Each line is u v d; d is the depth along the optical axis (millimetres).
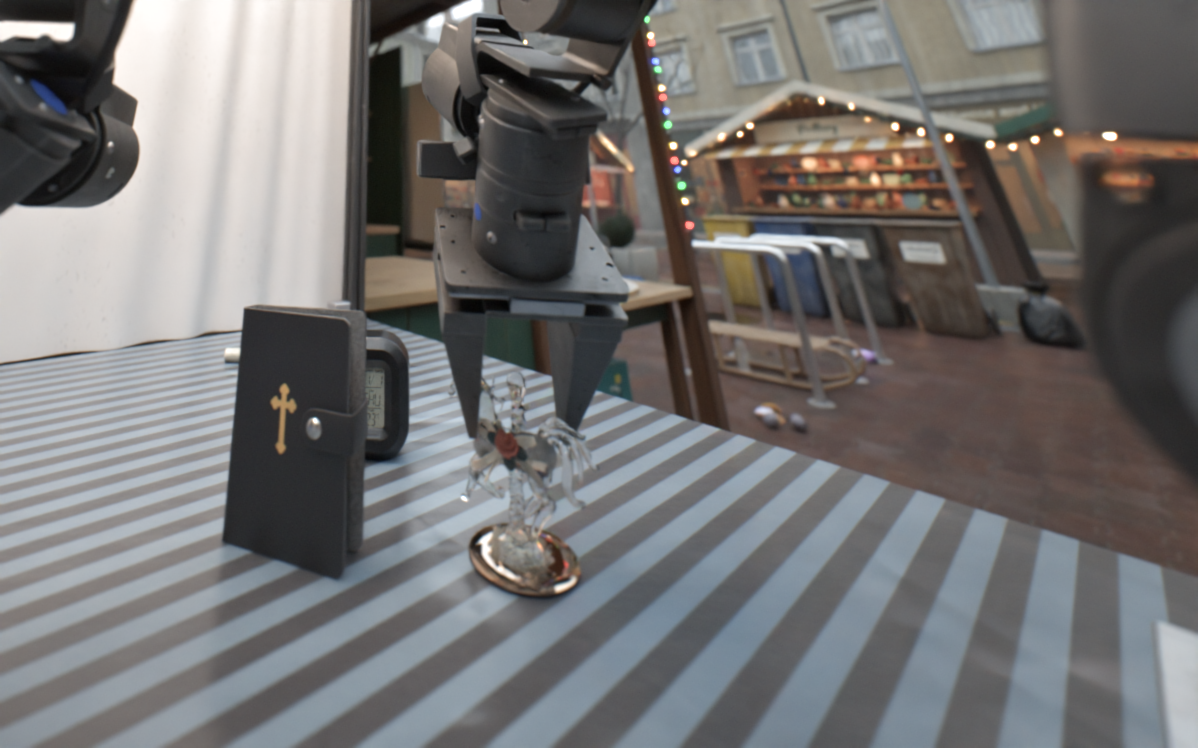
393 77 3680
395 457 396
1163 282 84
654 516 325
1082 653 228
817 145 8186
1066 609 253
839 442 2400
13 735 189
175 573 271
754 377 3264
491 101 290
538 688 209
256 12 967
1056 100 106
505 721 196
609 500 342
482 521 318
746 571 277
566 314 279
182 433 433
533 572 271
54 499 337
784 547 297
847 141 8025
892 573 277
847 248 3928
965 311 4362
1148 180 94
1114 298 88
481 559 281
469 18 348
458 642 231
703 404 1780
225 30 905
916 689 210
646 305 1685
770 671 218
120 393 521
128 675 213
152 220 752
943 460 2241
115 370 590
